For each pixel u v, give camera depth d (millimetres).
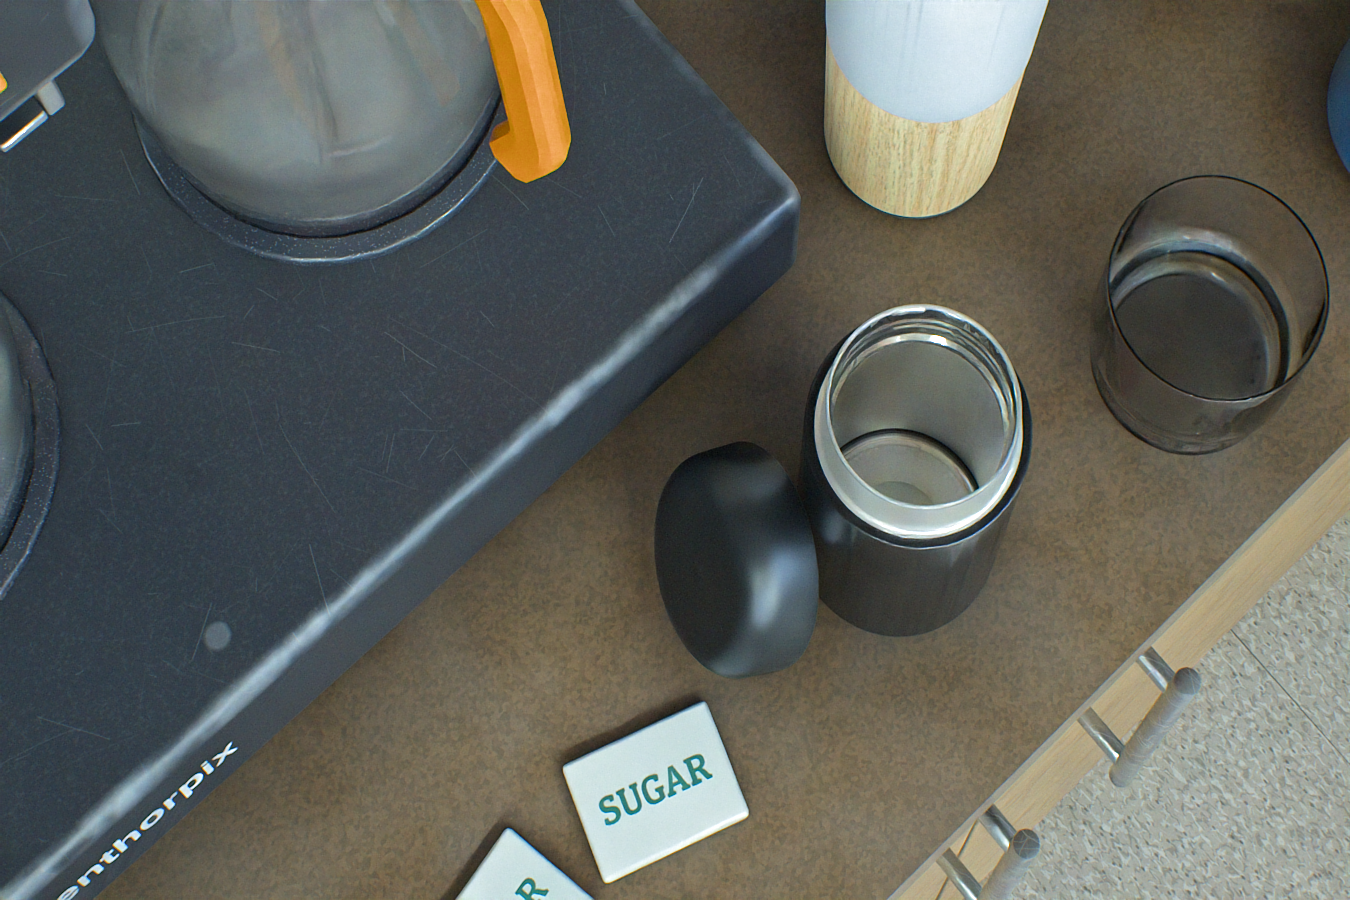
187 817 855
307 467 818
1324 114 941
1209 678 1770
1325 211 928
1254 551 1292
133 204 851
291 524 811
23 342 829
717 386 907
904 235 926
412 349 831
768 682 869
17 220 849
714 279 844
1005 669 869
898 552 774
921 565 785
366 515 812
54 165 856
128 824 795
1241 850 1728
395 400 825
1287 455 895
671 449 898
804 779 857
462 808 855
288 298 838
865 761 859
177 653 797
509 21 698
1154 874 1723
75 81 867
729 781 852
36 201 851
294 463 818
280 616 800
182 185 848
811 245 925
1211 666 1773
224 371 829
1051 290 918
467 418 823
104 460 819
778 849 849
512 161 790
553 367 829
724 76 950
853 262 923
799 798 855
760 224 847
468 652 874
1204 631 1472
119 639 798
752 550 805
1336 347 909
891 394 853
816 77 949
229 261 843
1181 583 879
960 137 862
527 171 788
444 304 837
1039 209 929
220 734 799
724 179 851
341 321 835
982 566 822
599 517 890
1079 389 905
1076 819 1737
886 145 872
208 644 798
